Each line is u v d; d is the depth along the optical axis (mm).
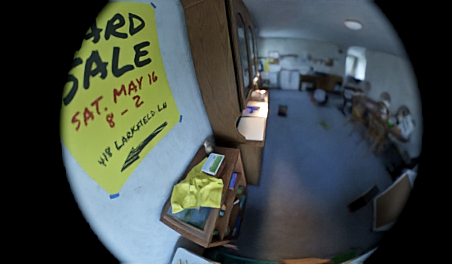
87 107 120
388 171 791
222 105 795
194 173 604
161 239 322
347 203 855
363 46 1549
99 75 144
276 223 965
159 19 303
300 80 4063
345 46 2652
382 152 1161
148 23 258
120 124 262
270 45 3838
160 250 272
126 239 137
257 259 627
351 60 4330
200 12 418
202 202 452
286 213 1044
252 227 968
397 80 783
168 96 507
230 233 697
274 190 1338
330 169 1380
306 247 621
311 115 2691
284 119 2682
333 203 948
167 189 482
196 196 478
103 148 185
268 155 1861
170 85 510
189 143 706
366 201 547
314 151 1748
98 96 158
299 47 3556
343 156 1490
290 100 3559
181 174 613
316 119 2518
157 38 345
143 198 321
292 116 2751
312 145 1870
